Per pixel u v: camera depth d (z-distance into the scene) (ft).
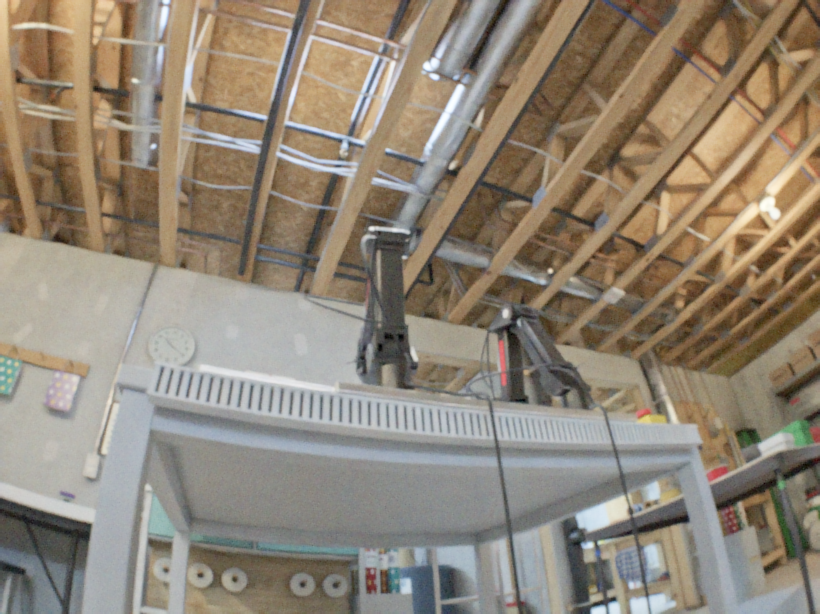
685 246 9.995
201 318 7.690
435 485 2.758
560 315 11.123
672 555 8.917
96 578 1.063
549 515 3.817
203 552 4.351
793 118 6.639
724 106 6.679
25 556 4.006
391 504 3.170
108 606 1.023
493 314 11.263
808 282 11.473
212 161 7.546
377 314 2.568
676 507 3.663
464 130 6.302
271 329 8.167
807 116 6.067
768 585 6.457
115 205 7.580
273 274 10.161
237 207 8.489
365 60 6.282
